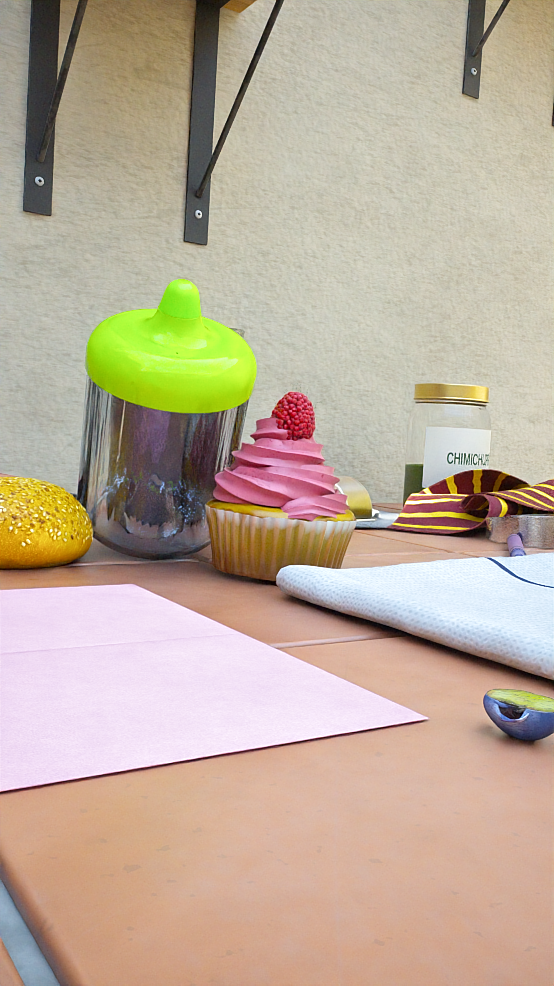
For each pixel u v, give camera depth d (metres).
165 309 0.364
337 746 0.172
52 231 0.671
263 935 0.106
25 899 0.112
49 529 0.355
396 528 0.593
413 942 0.106
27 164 0.653
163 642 0.245
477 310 0.917
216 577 0.365
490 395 0.938
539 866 0.128
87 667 0.215
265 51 0.757
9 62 0.643
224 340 0.380
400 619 0.268
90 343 0.368
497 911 0.114
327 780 0.155
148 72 0.701
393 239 0.849
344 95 0.805
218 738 0.171
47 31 0.653
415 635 0.265
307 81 0.782
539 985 0.099
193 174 0.727
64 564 0.374
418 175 0.859
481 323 0.922
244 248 0.762
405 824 0.139
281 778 0.155
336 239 0.813
